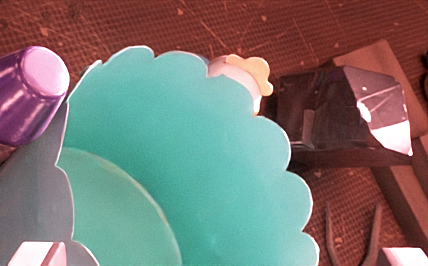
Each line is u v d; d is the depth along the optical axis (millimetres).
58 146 524
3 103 475
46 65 479
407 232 882
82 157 685
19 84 469
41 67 477
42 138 550
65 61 712
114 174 698
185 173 688
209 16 834
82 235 657
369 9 998
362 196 870
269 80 851
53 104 479
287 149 638
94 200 676
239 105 641
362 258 837
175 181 695
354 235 842
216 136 661
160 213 710
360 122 751
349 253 828
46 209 528
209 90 638
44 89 473
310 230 809
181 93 641
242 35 852
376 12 1004
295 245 629
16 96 471
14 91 471
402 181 879
